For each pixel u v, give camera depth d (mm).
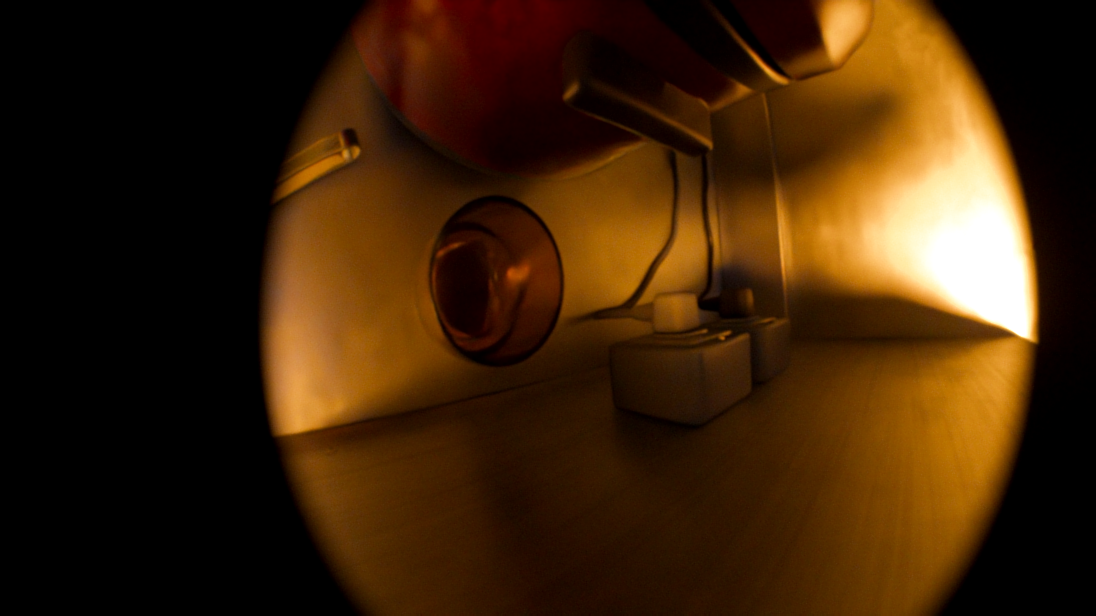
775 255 425
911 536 63
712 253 456
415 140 182
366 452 134
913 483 84
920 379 180
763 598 60
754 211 441
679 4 79
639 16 86
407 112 135
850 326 378
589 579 71
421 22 88
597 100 97
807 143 395
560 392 260
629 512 100
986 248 248
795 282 428
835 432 137
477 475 124
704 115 139
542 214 264
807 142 395
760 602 59
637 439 160
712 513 96
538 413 208
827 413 160
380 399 166
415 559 70
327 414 138
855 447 119
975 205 252
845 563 63
